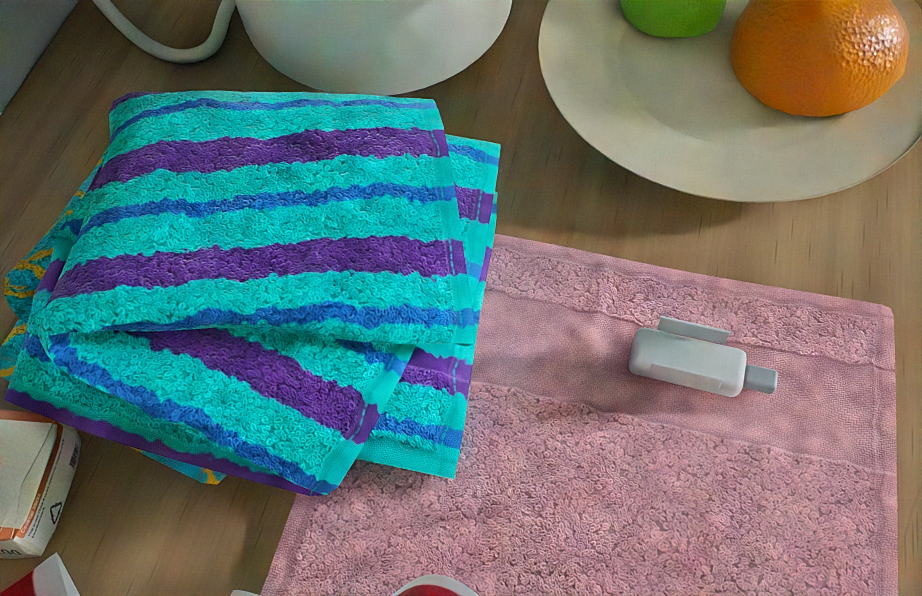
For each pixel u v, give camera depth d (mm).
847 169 346
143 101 315
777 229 349
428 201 295
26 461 286
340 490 295
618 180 364
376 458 287
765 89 368
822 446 298
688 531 284
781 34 357
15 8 396
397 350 284
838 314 324
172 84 400
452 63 380
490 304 330
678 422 303
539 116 383
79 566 290
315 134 303
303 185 292
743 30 374
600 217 355
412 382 293
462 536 286
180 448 278
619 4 403
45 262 305
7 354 314
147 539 294
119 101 317
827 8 350
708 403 307
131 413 279
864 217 350
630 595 275
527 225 354
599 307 328
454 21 360
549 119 382
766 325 322
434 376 297
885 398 306
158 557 290
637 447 299
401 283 280
